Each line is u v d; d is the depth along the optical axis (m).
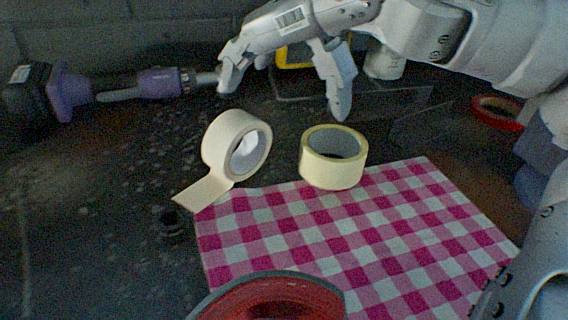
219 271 0.404
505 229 0.486
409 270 0.424
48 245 0.415
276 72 0.784
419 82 0.810
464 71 0.263
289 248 0.435
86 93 0.599
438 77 0.837
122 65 0.749
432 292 0.403
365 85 0.780
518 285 0.170
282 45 0.326
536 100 0.543
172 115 0.638
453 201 0.519
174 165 0.537
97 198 0.476
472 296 0.403
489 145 0.637
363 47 0.931
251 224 0.458
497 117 0.679
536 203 0.506
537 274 0.167
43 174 0.503
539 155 0.532
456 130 0.667
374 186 0.531
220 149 0.465
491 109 0.738
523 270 0.175
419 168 0.572
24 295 0.368
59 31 0.672
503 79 0.253
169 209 0.427
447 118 0.690
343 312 0.324
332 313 0.318
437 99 0.754
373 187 0.530
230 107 0.672
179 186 0.504
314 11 0.289
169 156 0.552
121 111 0.636
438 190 0.535
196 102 0.677
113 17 0.691
